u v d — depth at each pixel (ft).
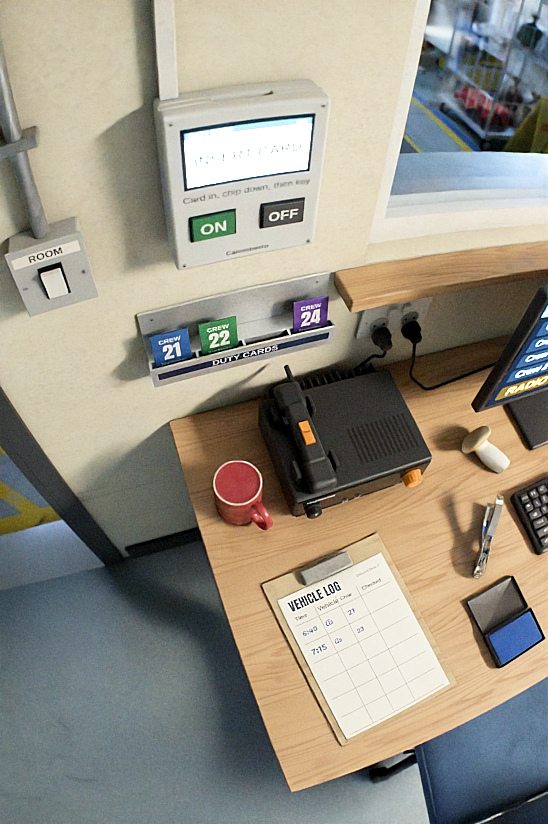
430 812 2.949
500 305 3.500
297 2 1.359
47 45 1.216
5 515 5.427
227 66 1.532
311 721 2.522
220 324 2.587
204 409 3.417
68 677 4.624
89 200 1.837
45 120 1.463
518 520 3.139
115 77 1.427
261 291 2.620
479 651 2.726
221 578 2.904
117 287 2.289
